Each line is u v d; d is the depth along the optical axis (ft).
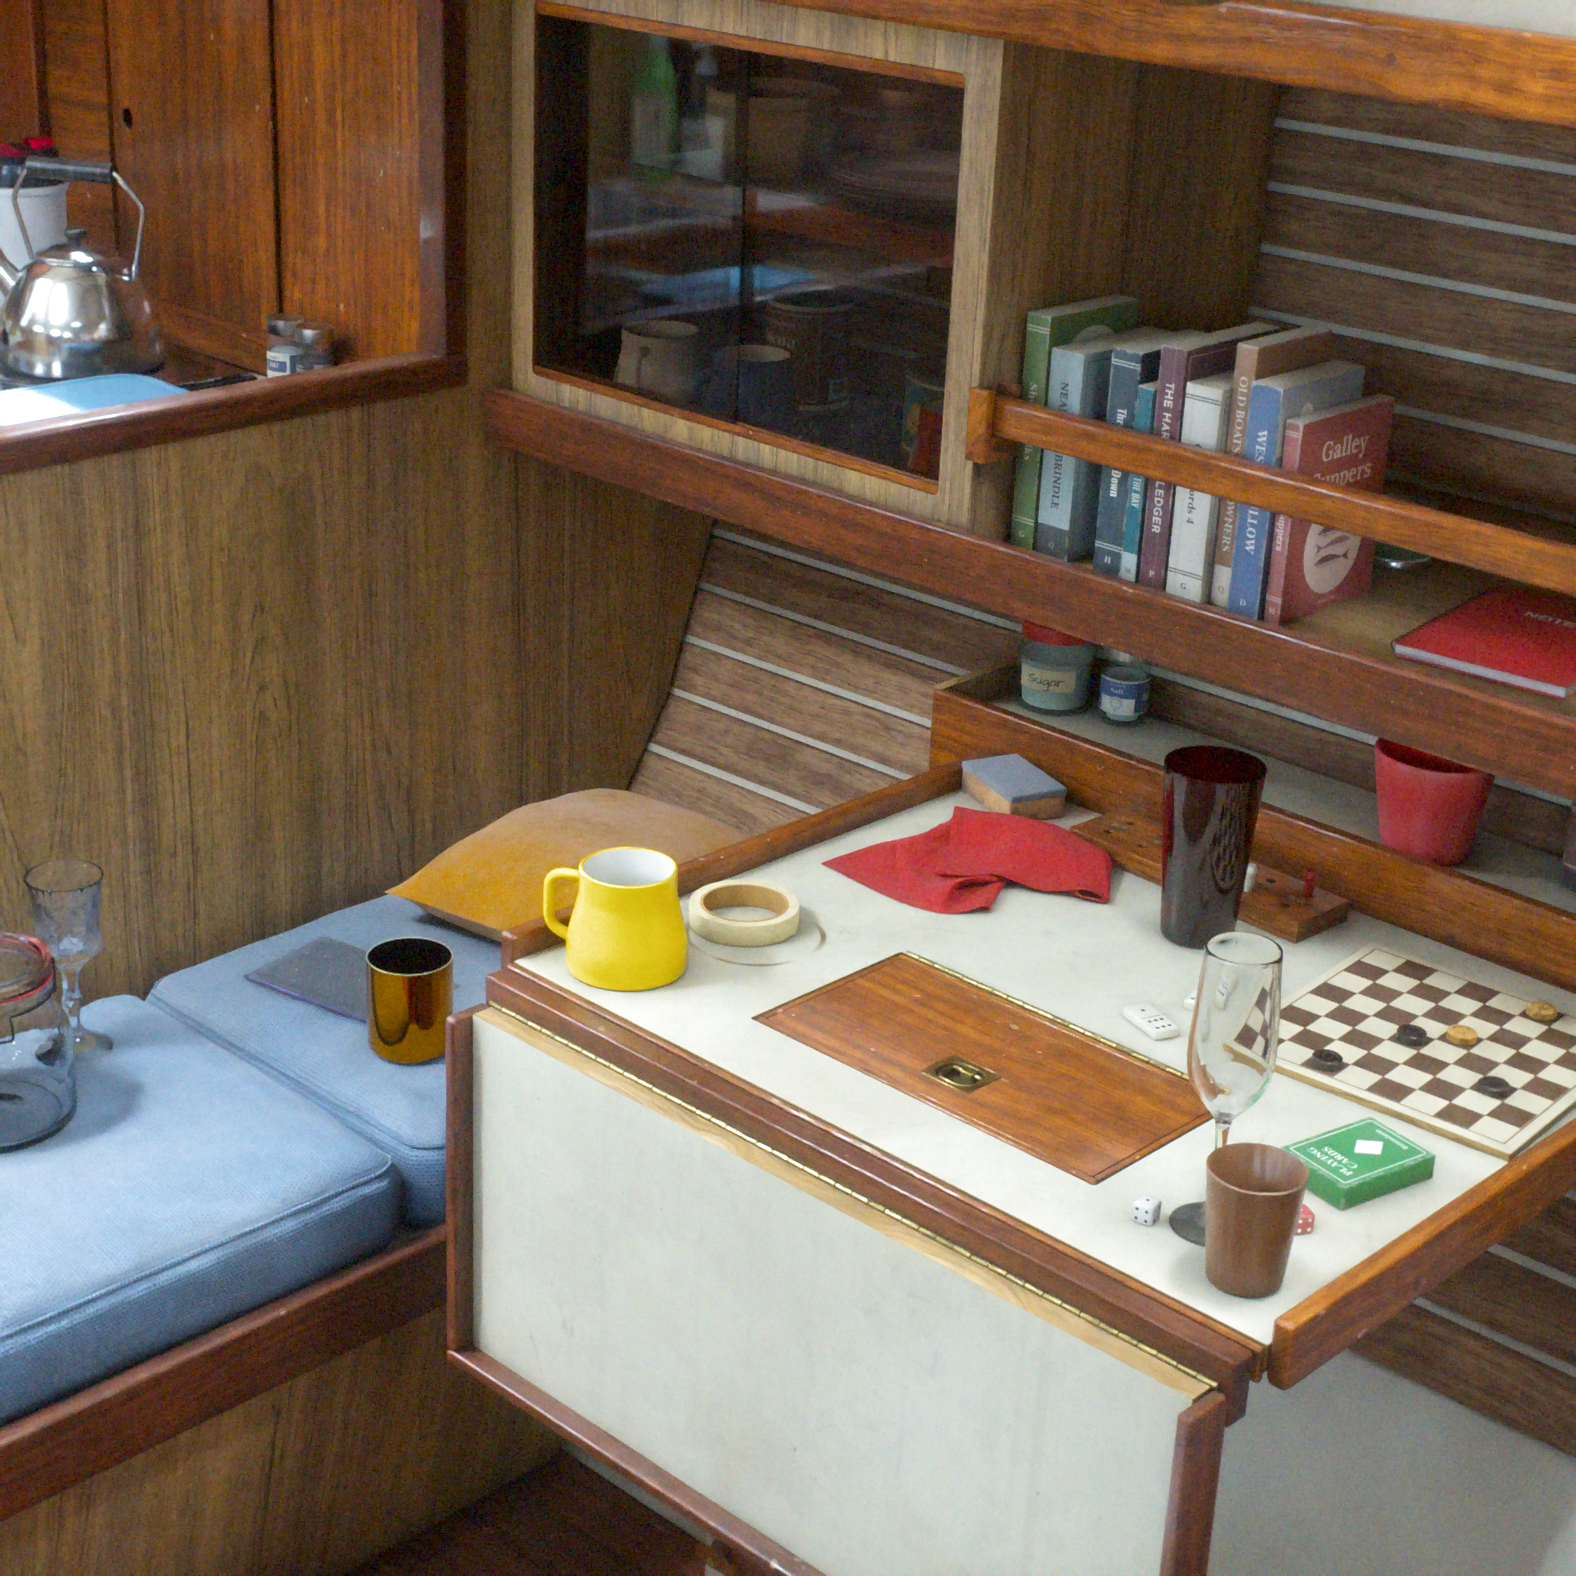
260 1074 8.247
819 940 7.533
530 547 9.582
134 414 8.215
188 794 8.801
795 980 7.299
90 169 9.031
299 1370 7.666
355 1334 7.789
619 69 9.227
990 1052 6.970
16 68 10.570
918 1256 6.225
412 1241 7.909
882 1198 6.374
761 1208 6.573
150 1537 7.709
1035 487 7.995
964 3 7.168
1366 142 8.359
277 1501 8.087
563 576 9.742
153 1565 7.791
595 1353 7.202
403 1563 8.645
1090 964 7.467
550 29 8.957
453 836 9.726
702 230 9.737
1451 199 8.206
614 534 9.867
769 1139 6.605
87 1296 7.183
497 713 9.705
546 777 9.983
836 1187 6.461
